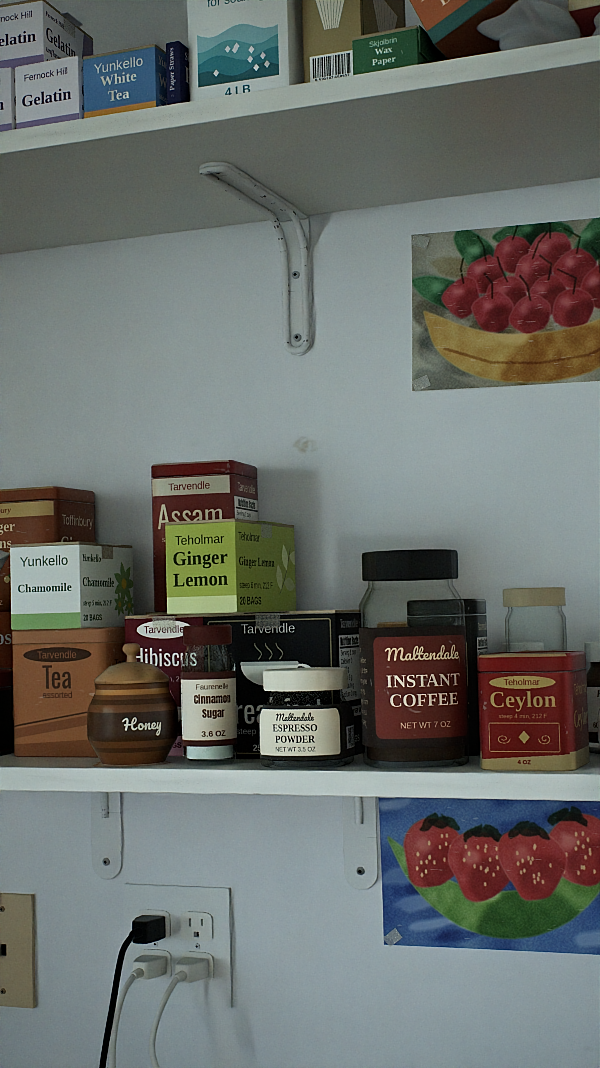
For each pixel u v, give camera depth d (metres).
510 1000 1.398
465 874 1.416
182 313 1.546
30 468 1.603
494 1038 1.402
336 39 1.220
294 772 1.163
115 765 1.236
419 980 1.430
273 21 1.224
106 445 1.571
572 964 1.379
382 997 1.442
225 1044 1.498
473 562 1.427
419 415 1.451
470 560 1.428
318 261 1.495
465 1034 1.412
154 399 1.553
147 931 1.490
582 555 1.390
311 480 1.488
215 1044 1.502
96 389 1.578
